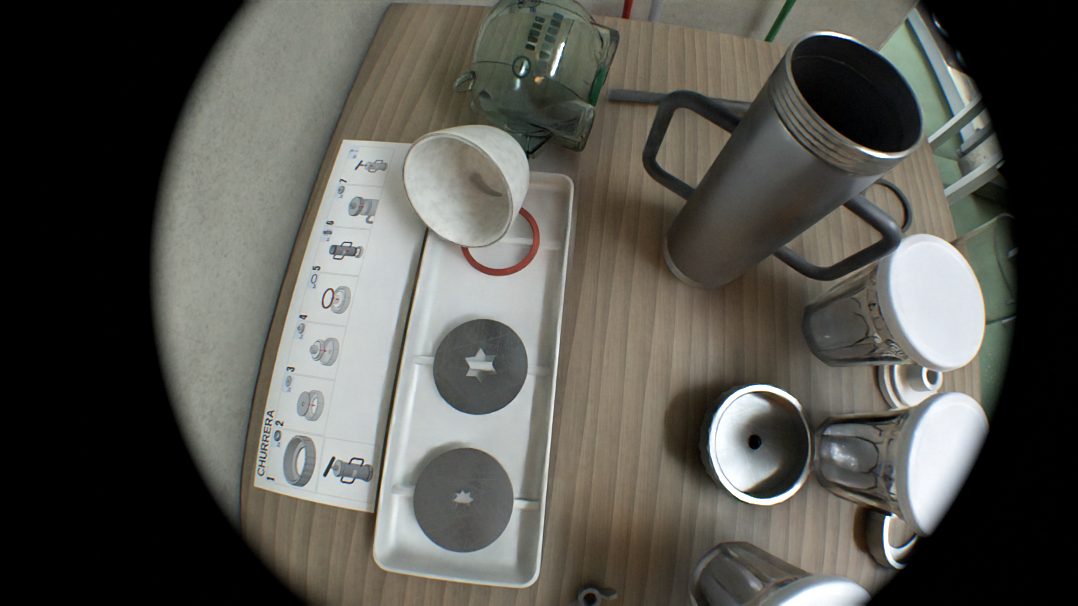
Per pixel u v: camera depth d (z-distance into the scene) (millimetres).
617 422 274
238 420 247
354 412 262
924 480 172
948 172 1517
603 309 300
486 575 226
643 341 294
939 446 178
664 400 281
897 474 178
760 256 237
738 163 186
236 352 247
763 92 162
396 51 371
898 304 202
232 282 241
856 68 163
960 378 302
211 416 219
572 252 313
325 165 323
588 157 344
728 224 216
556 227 316
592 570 241
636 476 263
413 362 267
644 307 303
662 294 307
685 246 272
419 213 266
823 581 155
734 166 190
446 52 374
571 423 272
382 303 288
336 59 329
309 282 289
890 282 206
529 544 241
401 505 243
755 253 230
